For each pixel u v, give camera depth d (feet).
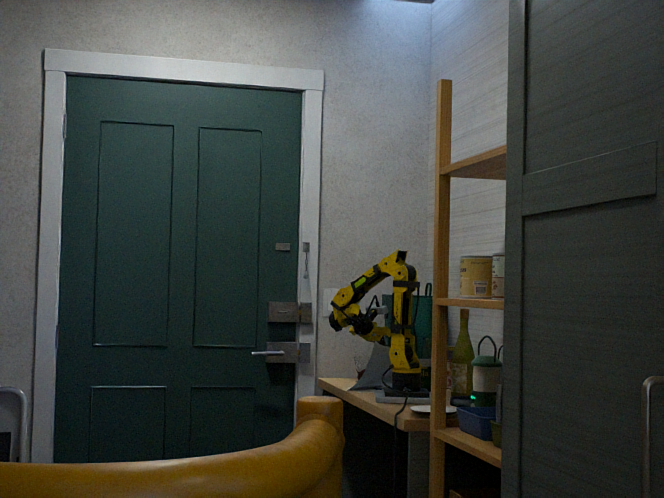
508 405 5.575
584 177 4.747
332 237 12.179
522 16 5.562
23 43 11.371
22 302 11.265
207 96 11.872
